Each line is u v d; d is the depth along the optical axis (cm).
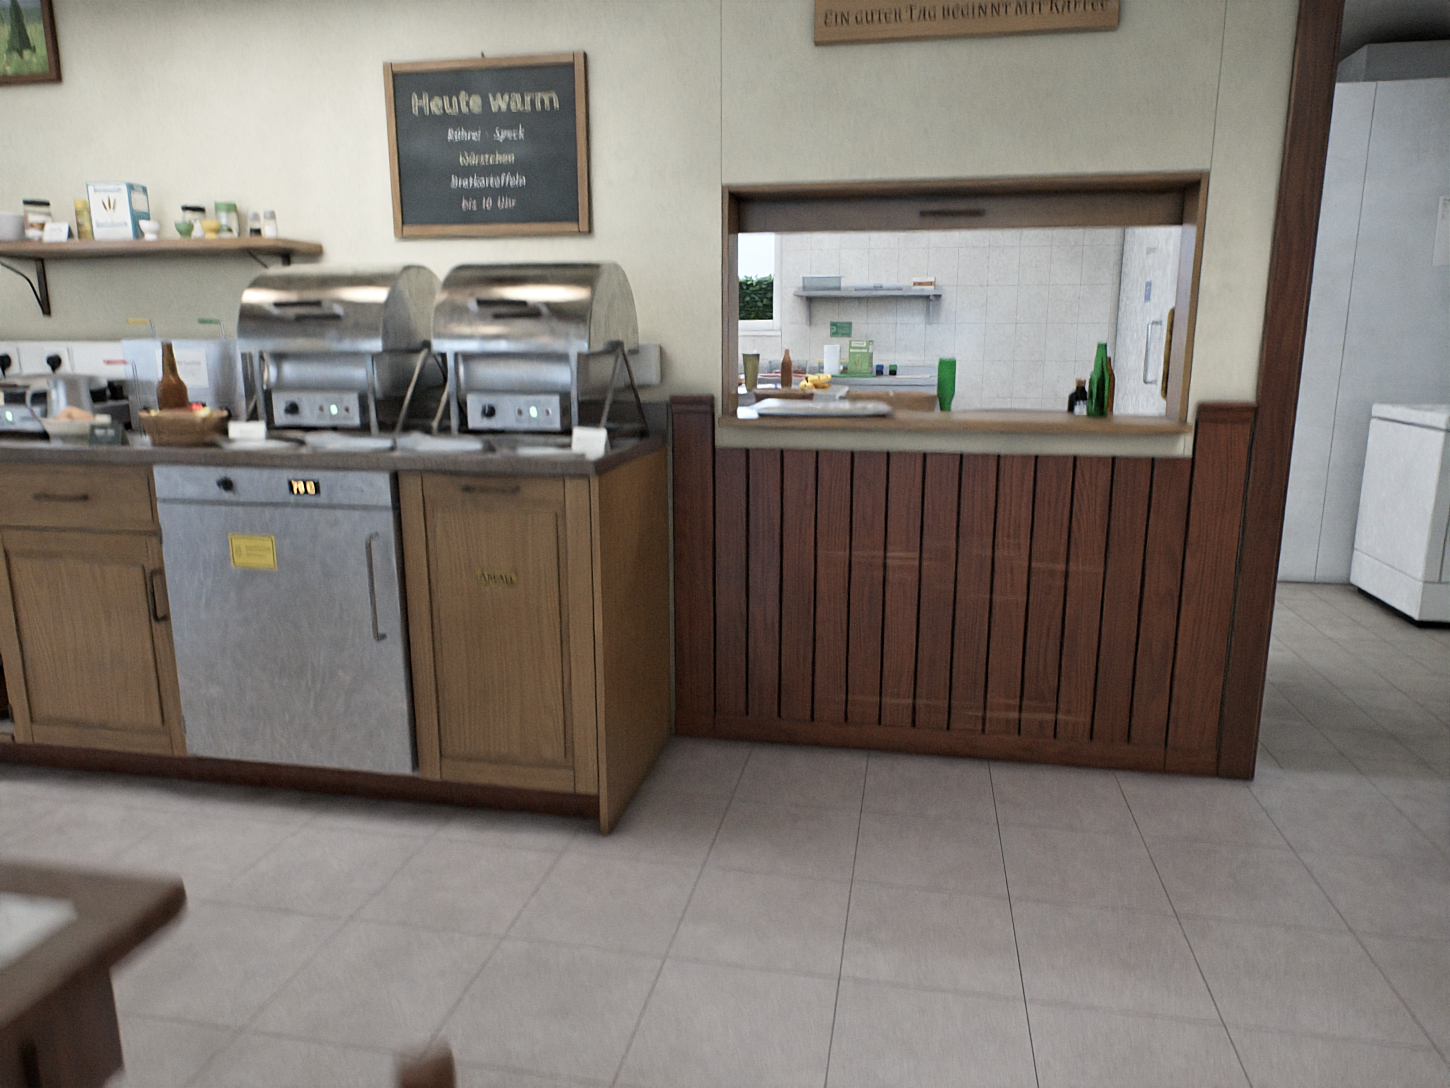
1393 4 460.3
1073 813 241.4
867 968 182.0
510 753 230.8
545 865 217.5
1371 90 424.3
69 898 71.9
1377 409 431.8
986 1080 154.6
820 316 681.8
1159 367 497.5
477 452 220.8
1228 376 242.2
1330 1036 164.4
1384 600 418.5
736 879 211.9
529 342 221.6
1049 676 263.8
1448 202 427.2
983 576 261.7
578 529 216.1
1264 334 237.6
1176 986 177.0
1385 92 423.5
